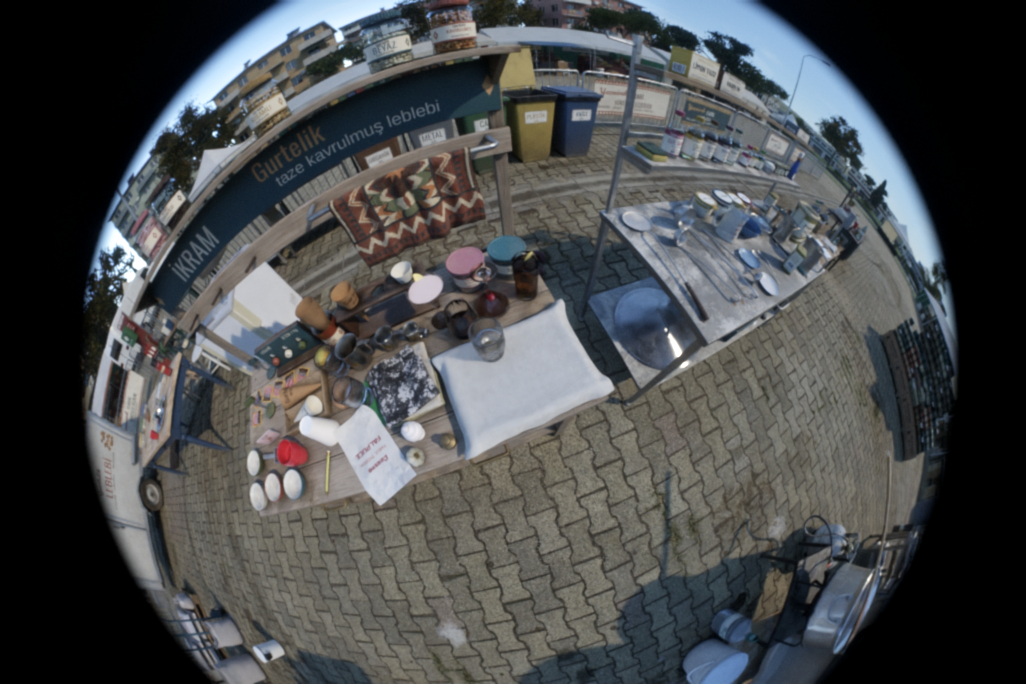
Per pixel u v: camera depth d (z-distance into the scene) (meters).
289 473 0.586
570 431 1.362
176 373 0.855
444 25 0.169
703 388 1.400
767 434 1.233
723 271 0.759
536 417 0.619
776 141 3.101
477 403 0.638
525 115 1.922
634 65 0.332
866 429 1.014
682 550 1.047
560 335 0.696
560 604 0.997
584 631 0.911
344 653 0.771
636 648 0.813
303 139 0.298
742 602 0.799
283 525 1.148
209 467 1.273
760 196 2.452
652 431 1.328
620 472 1.260
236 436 1.406
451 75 0.322
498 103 0.425
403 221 0.551
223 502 1.154
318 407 0.690
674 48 0.239
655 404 1.386
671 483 1.208
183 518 0.958
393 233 0.566
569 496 1.232
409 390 0.669
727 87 0.299
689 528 1.090
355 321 0.778
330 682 0.578
